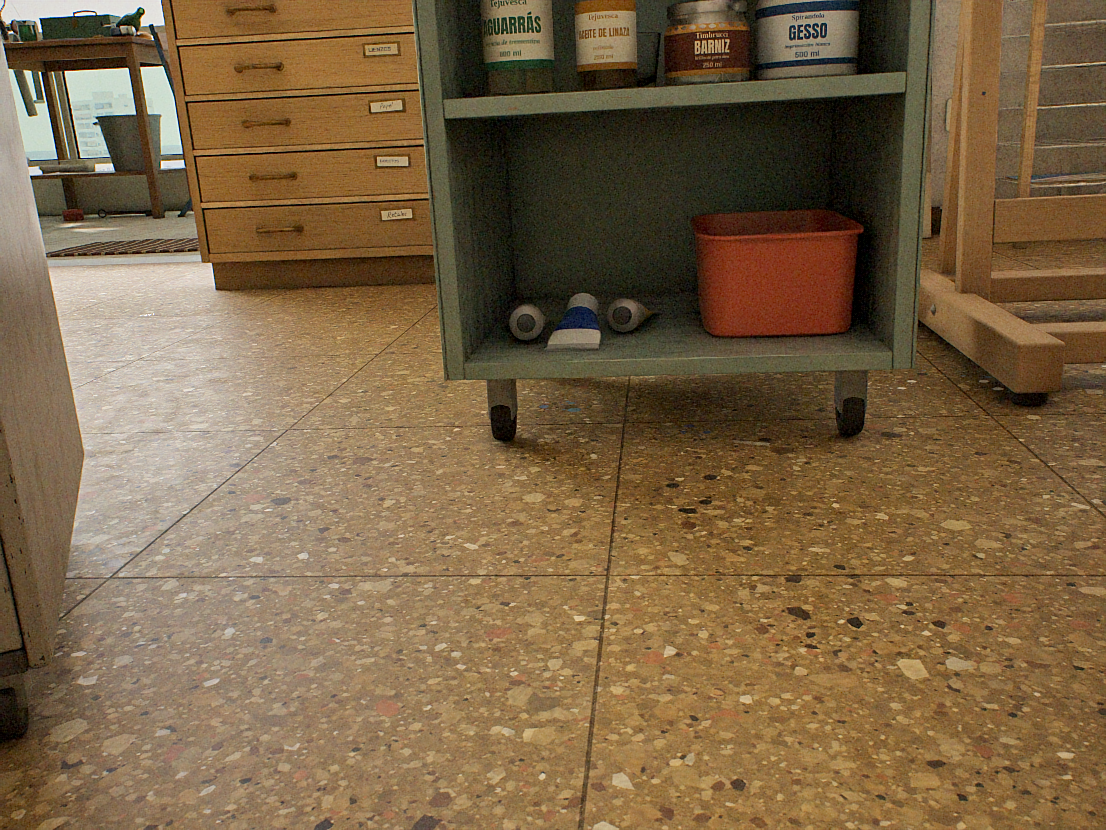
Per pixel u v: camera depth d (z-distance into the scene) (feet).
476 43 3.699
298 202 7.249
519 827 1.613
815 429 3.544
